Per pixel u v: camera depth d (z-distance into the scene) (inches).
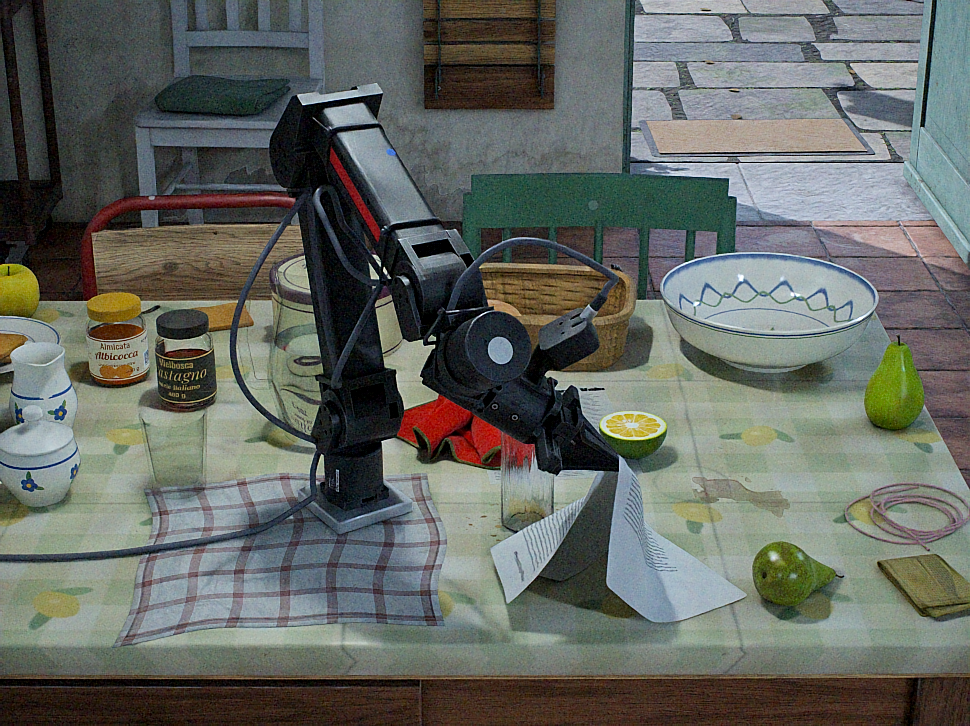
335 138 63.83
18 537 69.82
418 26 187.45
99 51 188.48
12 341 85.71
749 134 226.05
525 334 58.43
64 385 77.08
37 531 70.27
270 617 64.31
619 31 187.58
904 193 205.10
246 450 76.89
